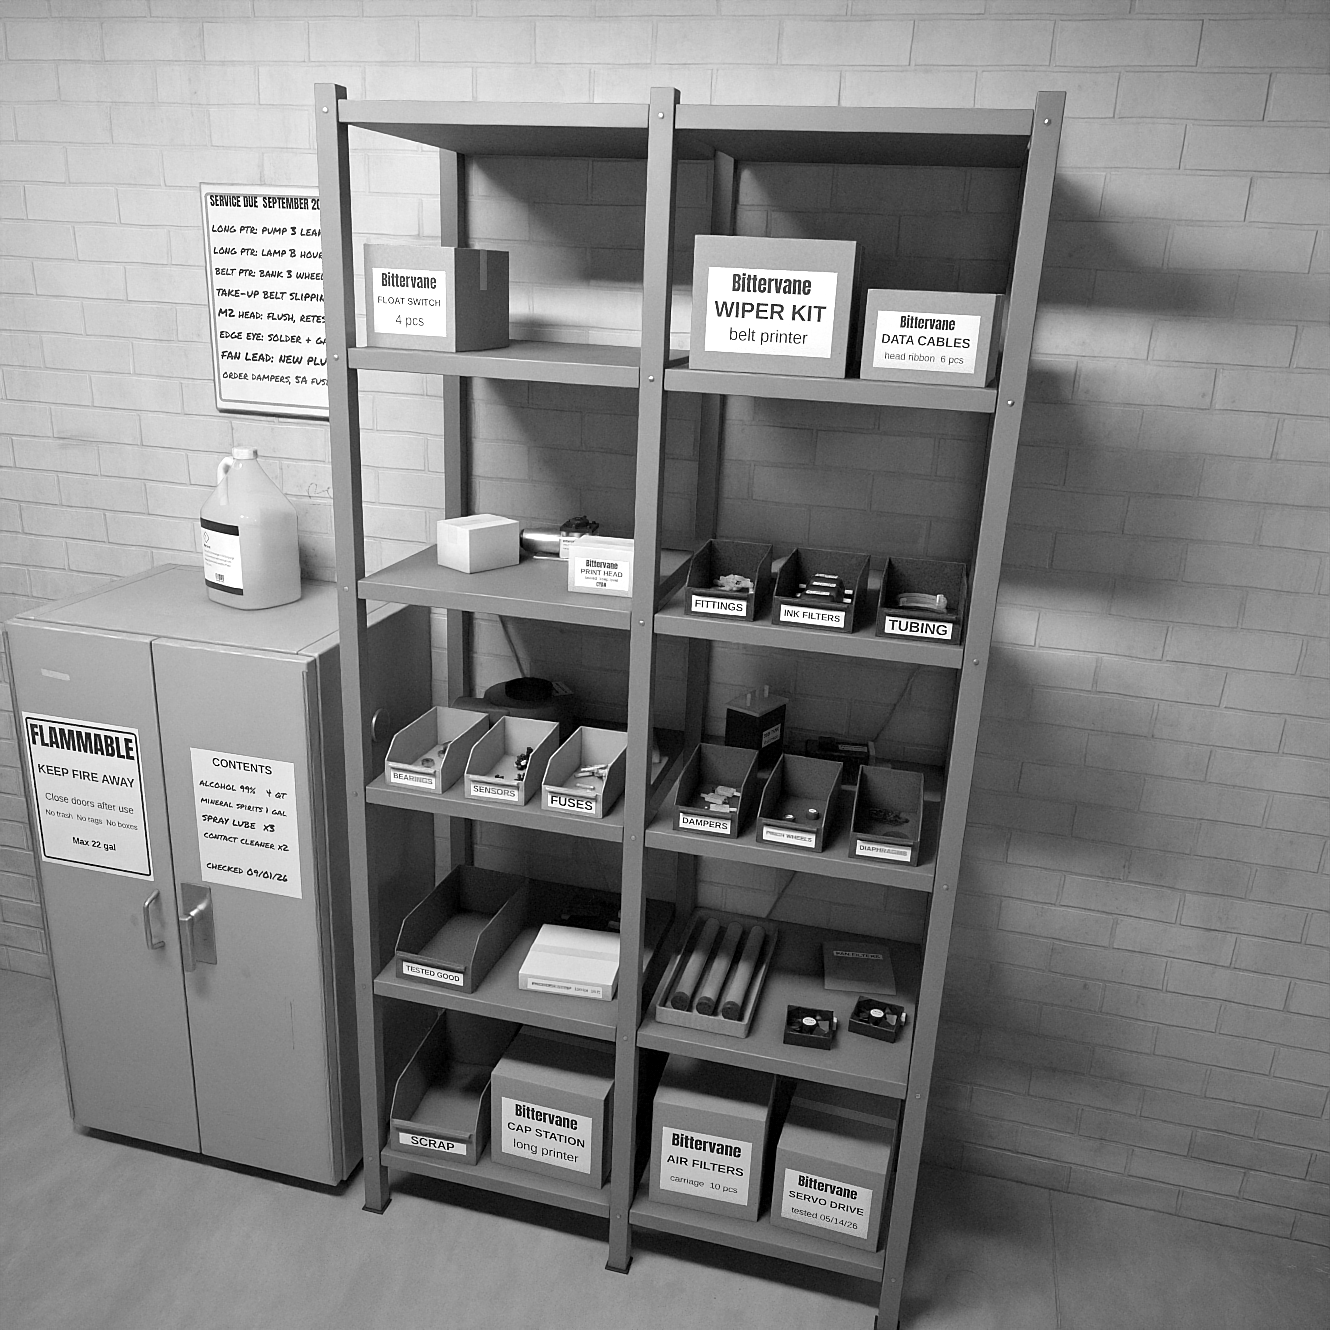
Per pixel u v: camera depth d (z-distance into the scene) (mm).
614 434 2161
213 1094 2271
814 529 2121
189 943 2117
